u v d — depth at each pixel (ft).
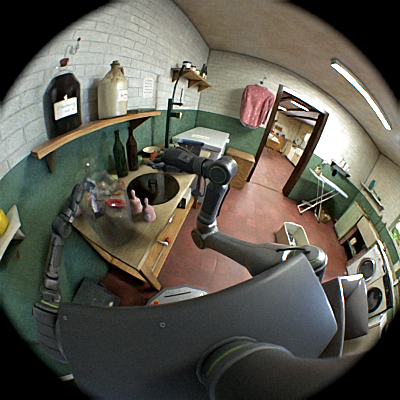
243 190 7.399
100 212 1.569
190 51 2.400
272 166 12.198
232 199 6.565
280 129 17.968
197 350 0.205
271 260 0.853
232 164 1.102
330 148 4.701
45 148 0.521
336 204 6.653
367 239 2.846
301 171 6.482
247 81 4.256
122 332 0.198
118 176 2.324
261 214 6.114
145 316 0.261
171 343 0.212
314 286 0.367
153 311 0.282
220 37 1.991
